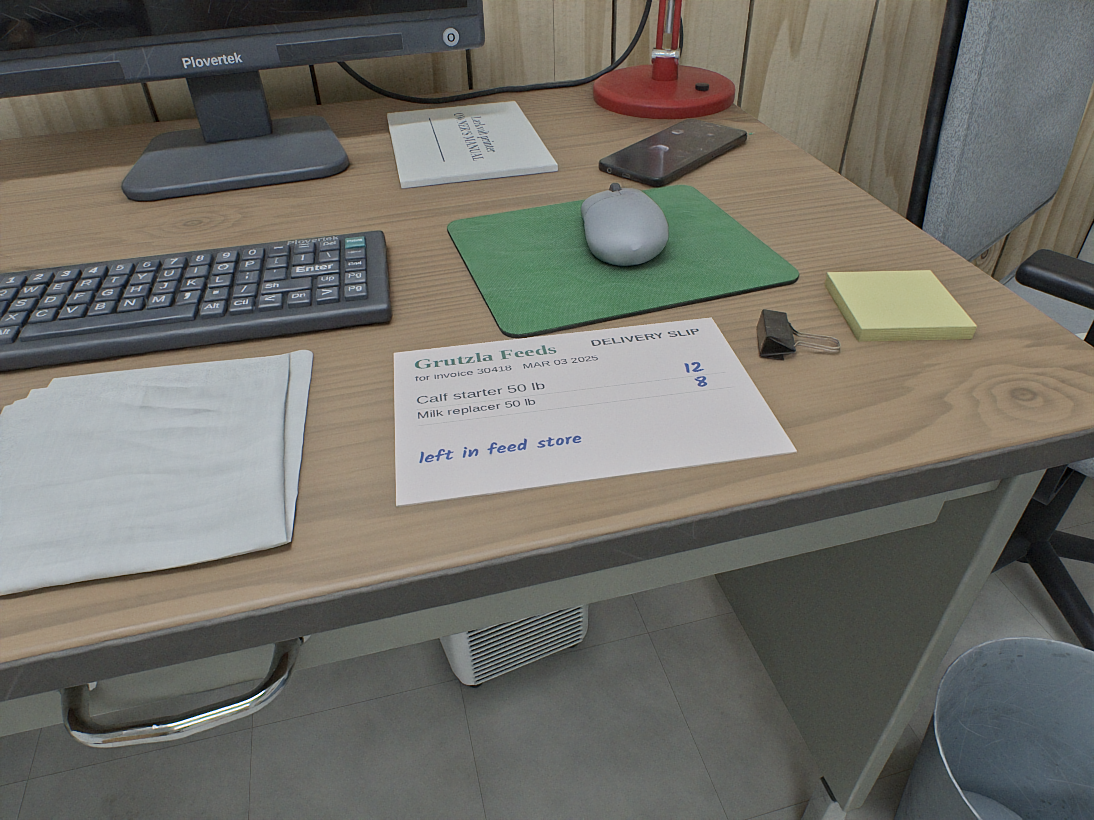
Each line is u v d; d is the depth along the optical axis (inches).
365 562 14.02
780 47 43.10
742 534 15.58
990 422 16.76
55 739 42.34
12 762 41.30
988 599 48.52
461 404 17.57
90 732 14.12
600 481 15.57
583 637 45.84
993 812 38.09
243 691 44.55
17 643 12.76
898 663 27.02
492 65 39.76
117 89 35.97
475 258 23.00
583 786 39.85
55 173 29.90
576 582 17.45
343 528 14.70
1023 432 16.48
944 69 31.84
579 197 26.78
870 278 21.09
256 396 17.67
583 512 14.90
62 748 41.92
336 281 20.73
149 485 15.47
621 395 17.71
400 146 30.32
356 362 19.09
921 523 19.73
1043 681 33.64
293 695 44.30
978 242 37.81
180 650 13.40
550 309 20.59
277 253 22.13
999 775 37.58
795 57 43.70
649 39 40.99
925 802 31.15
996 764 37.30
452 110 33.76
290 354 19.18
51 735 42.53
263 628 13.60
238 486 15.22
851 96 46.14
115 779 40.52
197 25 26.76
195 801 39.55
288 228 25.32
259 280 21.13
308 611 13.63
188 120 34.69
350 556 14.14
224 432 16.74
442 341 19.76
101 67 26.71
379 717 43.13
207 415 17.23
